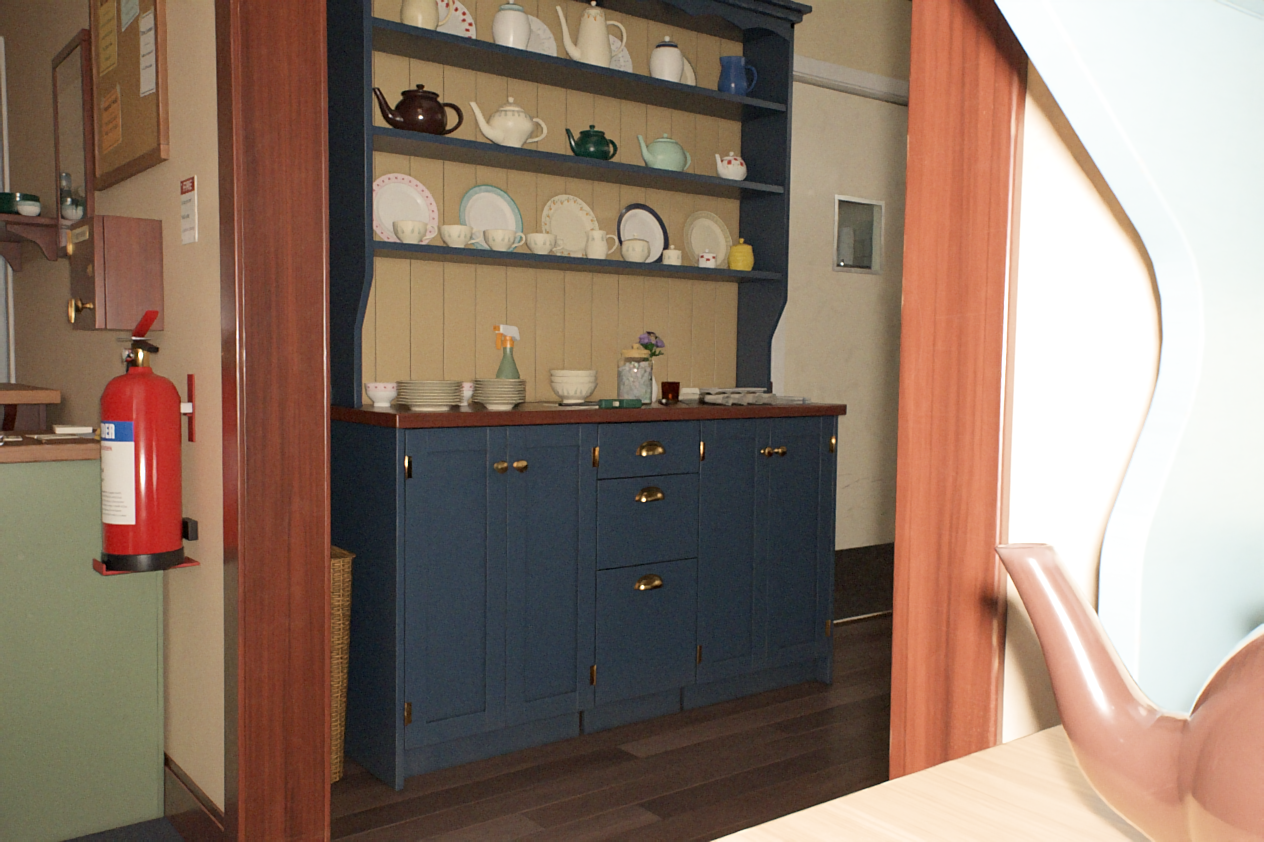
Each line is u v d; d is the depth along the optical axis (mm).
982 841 399
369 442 2688
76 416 3165
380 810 2512
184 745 2382
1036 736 512
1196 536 535
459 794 2606
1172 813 329
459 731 2716
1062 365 721
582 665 2932
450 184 3089
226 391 2052
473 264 3148
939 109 775
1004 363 740
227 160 2005
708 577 3188
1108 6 461
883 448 4422
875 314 4344
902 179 4393
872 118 4264
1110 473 698
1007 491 749
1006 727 763
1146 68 482
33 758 2309
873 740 3015
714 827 2441
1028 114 736
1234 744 296
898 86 4239
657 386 3423
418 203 3020
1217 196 527
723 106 3504
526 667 2834
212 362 2159
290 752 2109
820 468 3447
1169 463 517
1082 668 359
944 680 785
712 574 3196
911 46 793
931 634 793
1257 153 548
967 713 771
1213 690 318
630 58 3411
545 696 2875
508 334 3094
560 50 3283
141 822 2445
